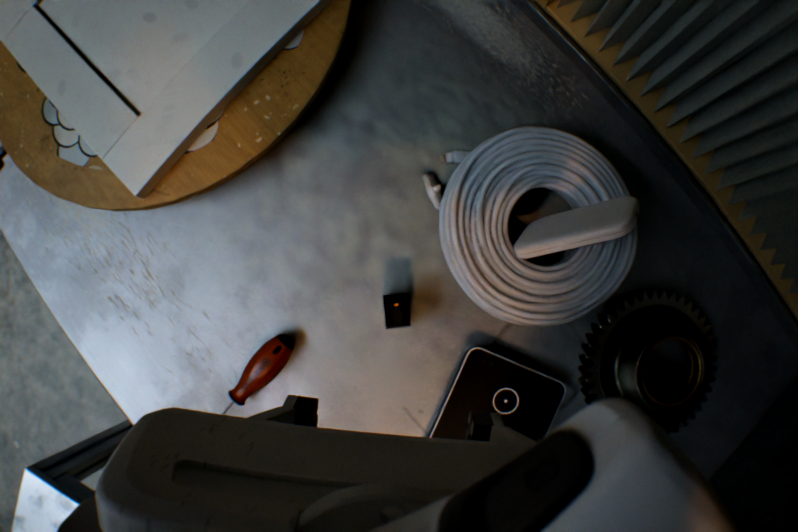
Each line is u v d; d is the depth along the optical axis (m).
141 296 0.470
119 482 0.142
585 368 0.449
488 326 0.472
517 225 0.478
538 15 0.474
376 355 0.469
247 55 0.425
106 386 0.463
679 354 0.472
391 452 0.184
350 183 0.479
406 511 0.136
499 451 0.190
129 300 0.469
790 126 0.337
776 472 0.389
